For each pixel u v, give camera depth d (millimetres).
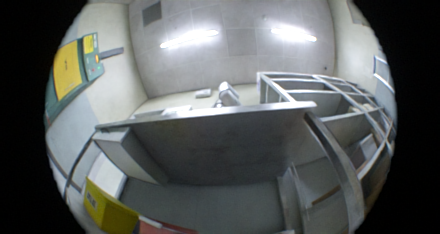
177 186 709
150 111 1894
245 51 1933
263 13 1384
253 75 2214
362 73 710
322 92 719
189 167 563
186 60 2068
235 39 1797
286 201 460
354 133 492
